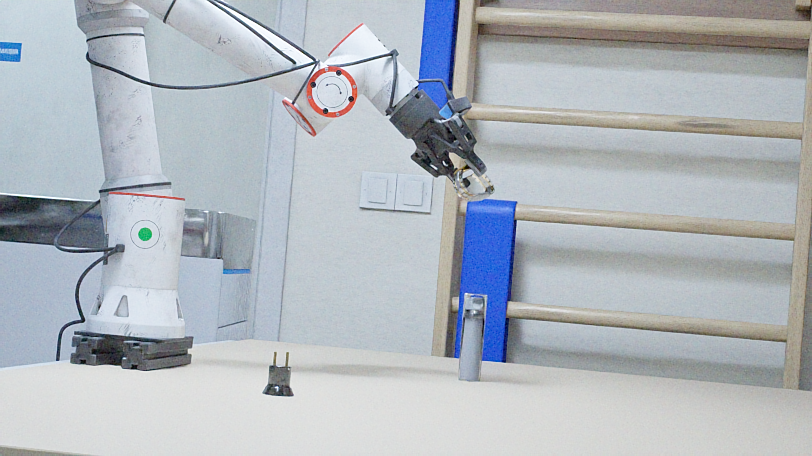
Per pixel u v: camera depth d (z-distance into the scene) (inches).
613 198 136.64
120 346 91.59
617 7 136.36
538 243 137.93
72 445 53.45
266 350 114.61
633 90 136.65
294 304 142.64
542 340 137.49
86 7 94.99
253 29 90.23
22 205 156.40
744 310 133.77
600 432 73.42
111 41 95.15
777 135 129.83
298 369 98.07
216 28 91.25
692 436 75.21
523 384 101.27
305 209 142.79
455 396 87.27
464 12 134.73
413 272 140.31
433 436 65.70
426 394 87.00
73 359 87.86
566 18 133.97
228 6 90.74
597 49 137.50
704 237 134.77
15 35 216.65
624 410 87.24
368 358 115.11
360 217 141.61
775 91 133.97
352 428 66.22
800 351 127.38
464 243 134.72
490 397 88.58
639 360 135.55
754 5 133.77
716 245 134.52
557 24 134.32
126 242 89.54
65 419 60.89
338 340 141.58
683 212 135.25
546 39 138.53
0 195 156.48
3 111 216.57
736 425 83.47
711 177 134.85
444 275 134.15
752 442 74.68
